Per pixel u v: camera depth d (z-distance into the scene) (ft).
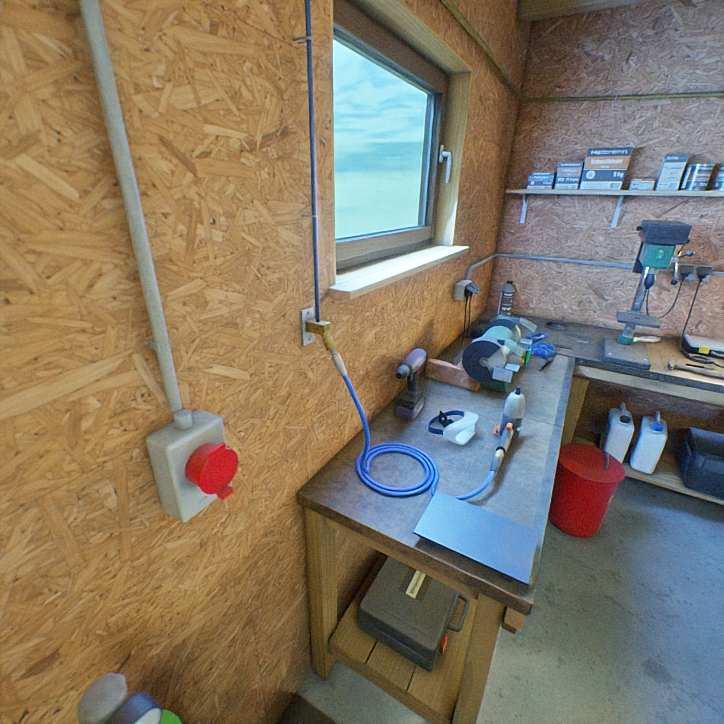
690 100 6.361
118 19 1.551
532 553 2.840
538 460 3.993
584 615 5.427
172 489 2.076
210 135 2.002
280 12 2.218
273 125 2.349
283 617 3.826
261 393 2.792
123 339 1.842
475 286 6.584
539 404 5.059
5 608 1.664
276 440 3.075
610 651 5.013
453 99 5.197
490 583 2.724
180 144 1.876
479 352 4.938
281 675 4.066
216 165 2.070
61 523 1.783
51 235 1.512
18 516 1.627
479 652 3.106
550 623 5.314
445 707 3.838
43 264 1.510
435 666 4.163
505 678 4.704
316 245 2.764
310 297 3.051
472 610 4.724
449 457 4.005
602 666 4.852
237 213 2.258
